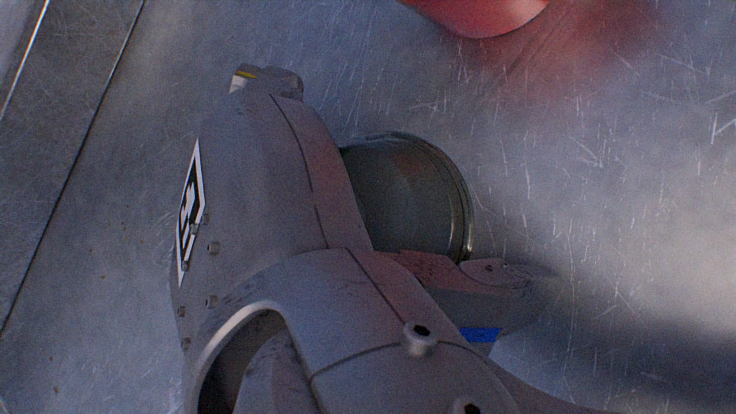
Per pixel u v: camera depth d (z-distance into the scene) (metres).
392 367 0.080
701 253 0.196
